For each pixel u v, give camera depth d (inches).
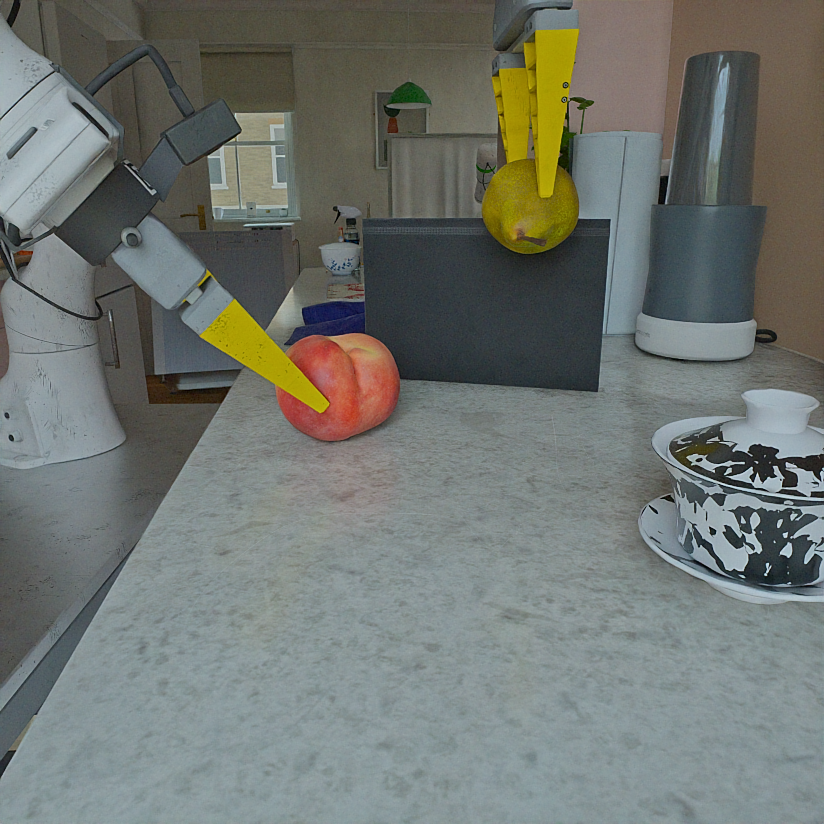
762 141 32.97
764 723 9.04
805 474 10.50
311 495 16.48
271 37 230.60
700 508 11.34
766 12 31.90
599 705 9.47
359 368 19.06
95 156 12.92
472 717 9.29
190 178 158.62
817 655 10.39
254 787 8.16
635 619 11.44
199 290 15.20
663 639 10.89
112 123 14.87
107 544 25.17
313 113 239.64
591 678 10.03
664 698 9.58
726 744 8.70
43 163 12.38
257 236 145.74
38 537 25.70
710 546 11.47
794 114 30.41
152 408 42.07
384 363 19.37
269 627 11.34
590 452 19.11
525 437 20.38
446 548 13.91
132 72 150.35
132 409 41.91
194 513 15.56
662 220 29.06
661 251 29.47
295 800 7.98
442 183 196.77
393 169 194.70
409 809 7.85
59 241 30.73
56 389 32.80
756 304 34.25
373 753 8.68
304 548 13.95
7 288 31.46
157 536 14.48
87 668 10.29
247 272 144.24
